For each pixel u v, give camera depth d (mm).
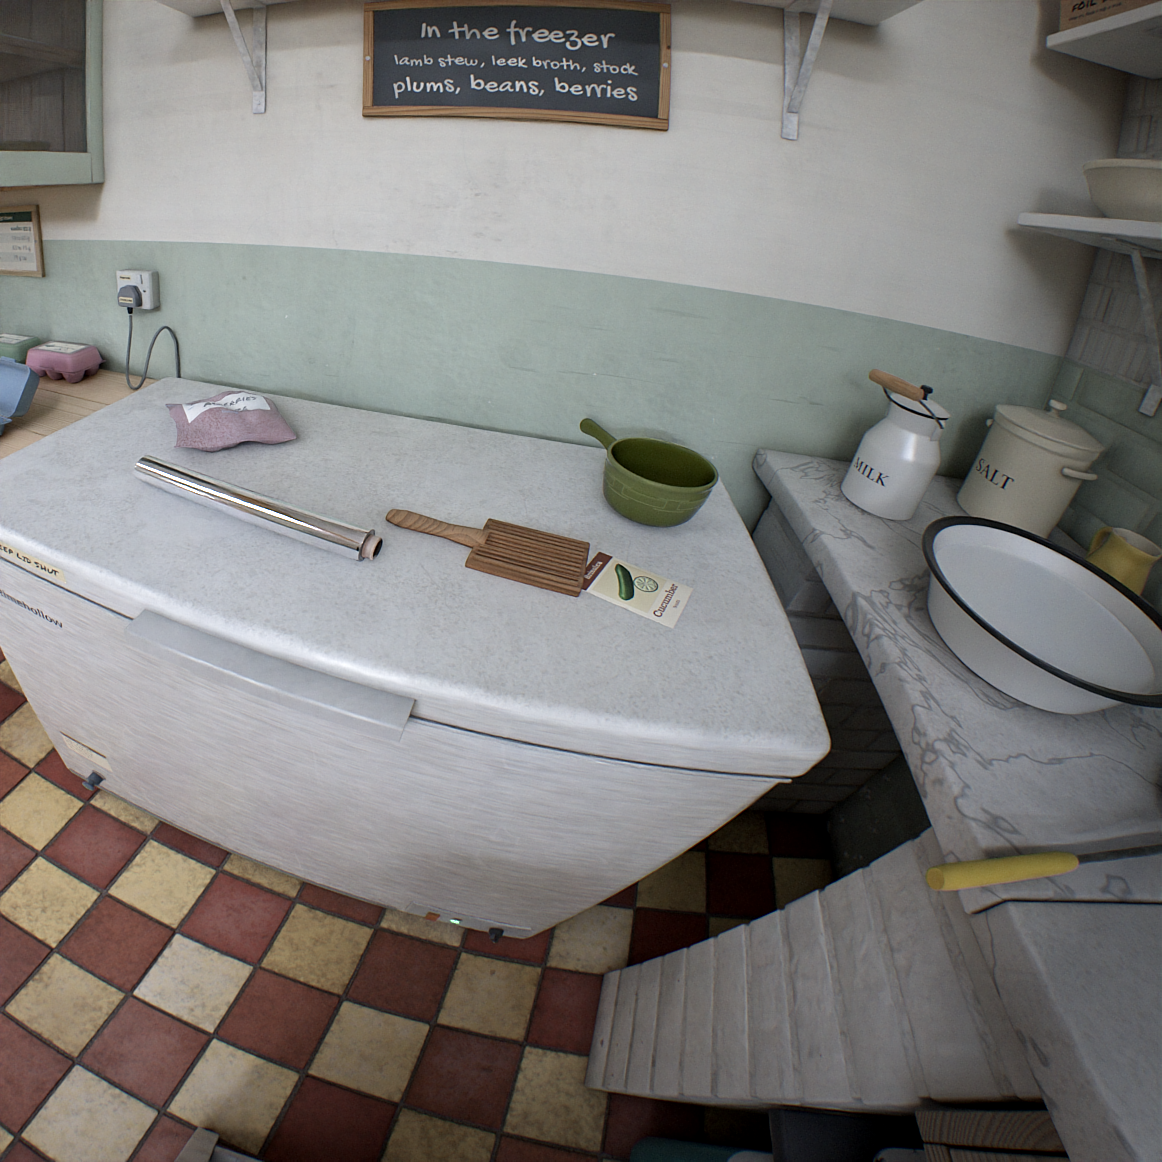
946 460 549
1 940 524
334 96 827
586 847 378
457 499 638
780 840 582
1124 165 193
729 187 623
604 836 362
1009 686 190
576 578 462
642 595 441
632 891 585
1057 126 309
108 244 1129
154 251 1085
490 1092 280
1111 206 227
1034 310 412
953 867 100
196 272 1060
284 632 433
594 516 586
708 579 454
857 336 591
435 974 501
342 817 520
